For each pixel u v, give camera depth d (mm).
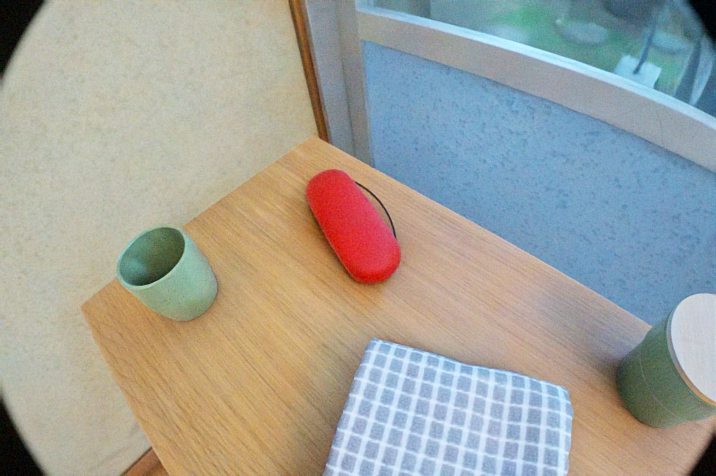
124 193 405
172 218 475
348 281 355
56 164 329
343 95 573
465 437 203
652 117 286
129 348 329
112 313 355
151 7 324
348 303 340
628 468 230
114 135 363
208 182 491
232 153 497
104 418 544
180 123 416
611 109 309
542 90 348
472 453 197
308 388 294
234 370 309
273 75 482
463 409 212
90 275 418
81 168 352
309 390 293
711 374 181
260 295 355
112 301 365
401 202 416
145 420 285
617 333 295
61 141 323
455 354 301
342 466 200
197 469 259
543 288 331
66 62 291
